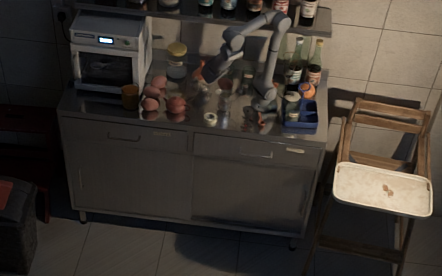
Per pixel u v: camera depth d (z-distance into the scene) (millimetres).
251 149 2924
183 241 3462
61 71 3328
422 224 3655
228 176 3123
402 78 3129
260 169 3065
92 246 3401
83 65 3004
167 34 3098
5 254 3139
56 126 3608
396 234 3592
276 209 3253
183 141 2935
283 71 3152
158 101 2968
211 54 3152
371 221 3646
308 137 2864
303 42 3046
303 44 3054
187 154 3013
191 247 3438
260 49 3100
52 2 3042
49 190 3447
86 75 3009
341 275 3375
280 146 2892
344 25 2958
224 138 2895
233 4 2787
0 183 3015
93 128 2939
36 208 3556
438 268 3447
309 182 3091
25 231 3043
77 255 3355
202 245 3452
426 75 3102
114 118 2885
